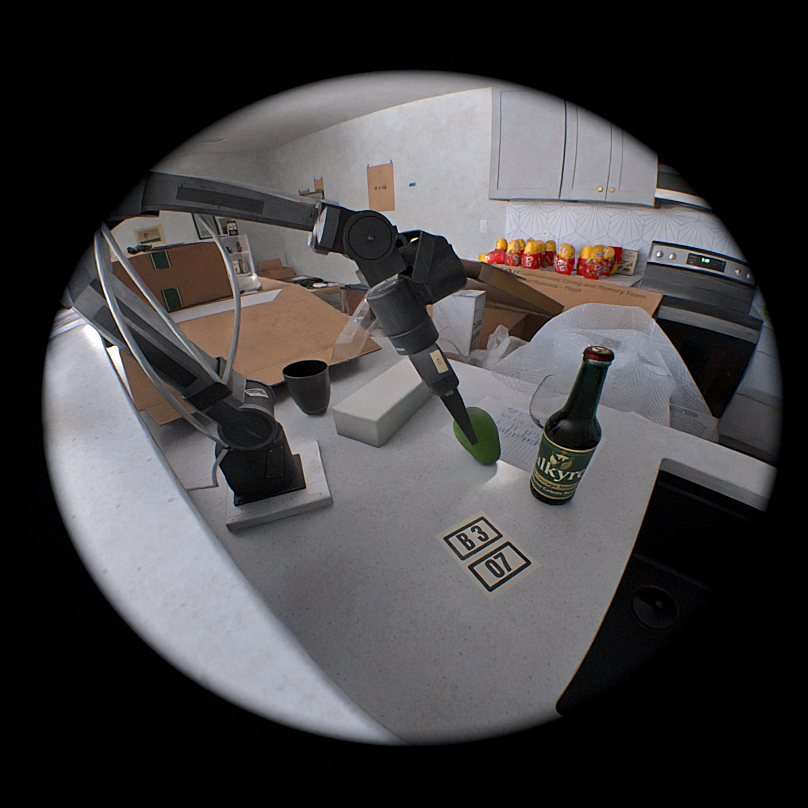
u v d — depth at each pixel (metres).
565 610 0.293
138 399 0.558
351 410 0.513
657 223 1.893
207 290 0.859
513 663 0.254
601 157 1.675
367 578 0.332
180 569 0.091
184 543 0.100
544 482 0.396
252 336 0.765
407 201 3.097
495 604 0.304
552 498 0.401
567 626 0.279
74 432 0.156
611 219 2.075
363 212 0.281
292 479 0.430
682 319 1.554
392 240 0.302
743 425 1.616
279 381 0.647
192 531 0.104
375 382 0.597
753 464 0.450
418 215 3.100
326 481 0.437
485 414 0.475
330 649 0.269
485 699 0.229
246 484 0.401
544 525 0.385
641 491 0.424
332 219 0.273
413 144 2.730
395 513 0.408
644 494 0.419
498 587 0.319
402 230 3.315
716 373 1.590
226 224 4.001
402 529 0.387
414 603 0.308
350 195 3.526
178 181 0.215
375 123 2.840
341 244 0.295
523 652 0.262
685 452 0.490
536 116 1.762
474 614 0.296
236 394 0.333
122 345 0.263
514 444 0.524
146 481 0.125
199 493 0.438
